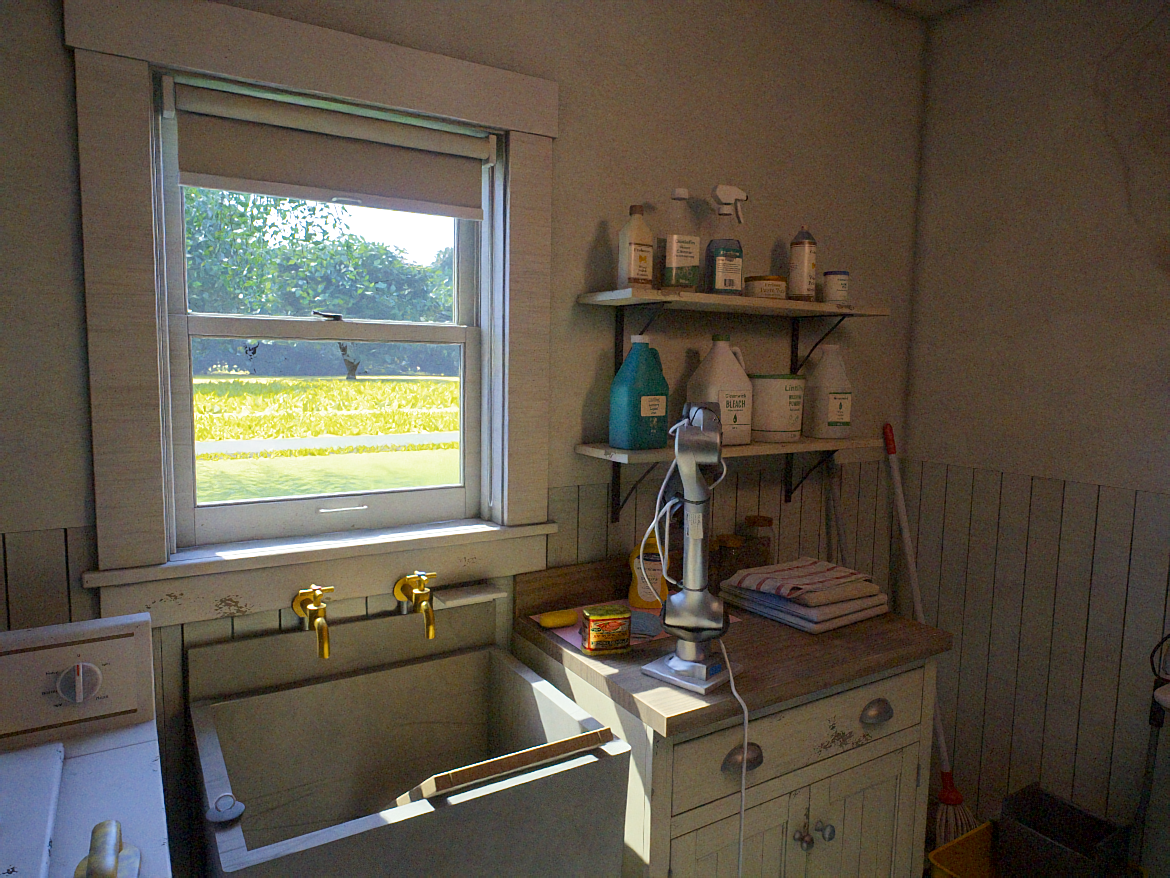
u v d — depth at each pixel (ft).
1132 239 6.148
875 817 5.441
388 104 4.842
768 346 6.876
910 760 5.560
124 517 4.305
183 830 4.684
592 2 5.619
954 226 7.452
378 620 5.136
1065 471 6.656
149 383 4.308
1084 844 6.273
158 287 4.343
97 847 2.520
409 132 4.971
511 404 5.511
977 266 7.268
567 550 5.958
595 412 5.973
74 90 4.052
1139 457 6.164
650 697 4.375
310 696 4.837
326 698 4.891
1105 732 6.459
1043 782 6.917
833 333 7.306
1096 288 6.389
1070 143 6.519
